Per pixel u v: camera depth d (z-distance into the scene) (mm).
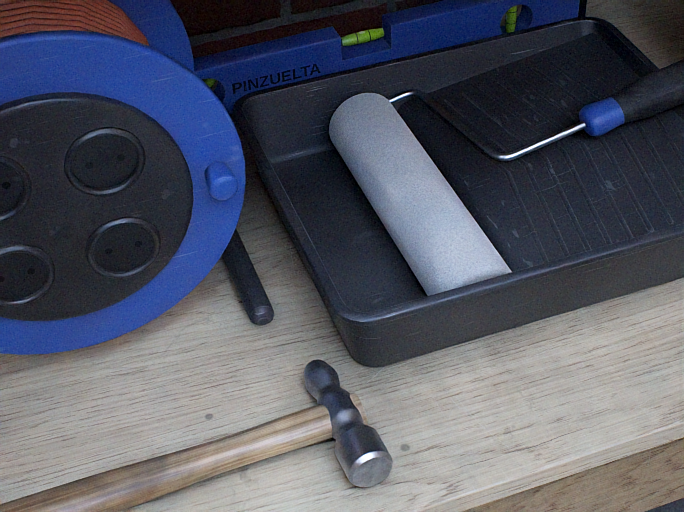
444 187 854
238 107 927
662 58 1074
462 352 810
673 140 896
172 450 755
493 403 775
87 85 657
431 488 725
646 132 908
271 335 829
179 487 720
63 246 713
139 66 661
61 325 763
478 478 730
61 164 675
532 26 1093
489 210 877
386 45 1055
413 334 783
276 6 1115
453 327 794
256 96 938
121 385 799
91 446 760
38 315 740
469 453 744
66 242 712
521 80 979
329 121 974
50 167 674
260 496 726
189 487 733
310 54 1023
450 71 988
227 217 754
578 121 929
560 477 747
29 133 655
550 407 770
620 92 898
